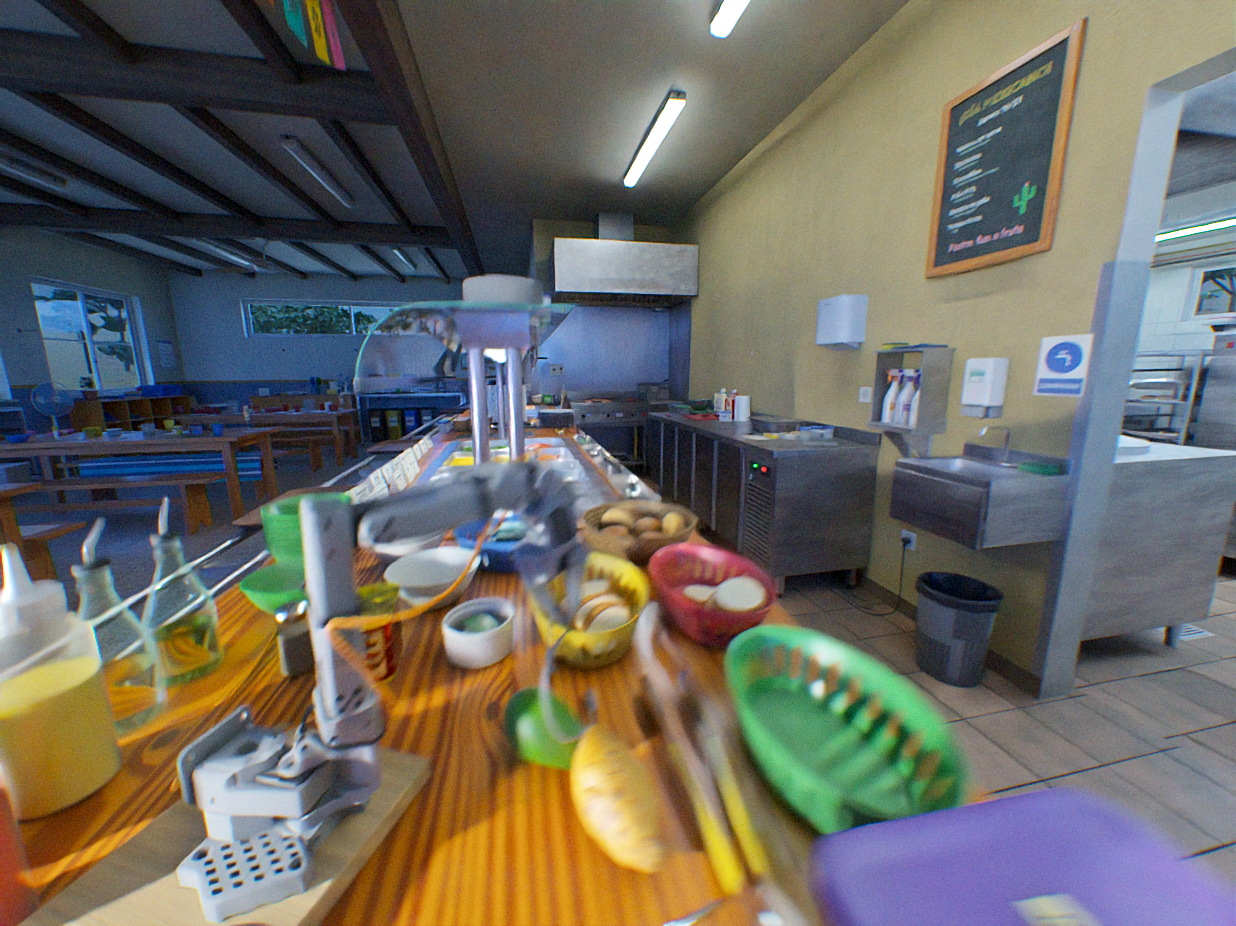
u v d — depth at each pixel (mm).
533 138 3390
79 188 4232
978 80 1854
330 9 1809
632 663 555
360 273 7901
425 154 3003
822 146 2789
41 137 3323
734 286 3976
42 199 4251
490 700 494
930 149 2078
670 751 403
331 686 296
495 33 2339
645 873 322
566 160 3746
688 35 2363
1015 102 1711
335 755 311
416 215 5023
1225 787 1362
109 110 2991
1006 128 1746
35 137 3322
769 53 2501
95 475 4225
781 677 505
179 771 305
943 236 2020
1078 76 1531
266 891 287
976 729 1591
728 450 2857
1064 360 1602
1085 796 282
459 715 473
